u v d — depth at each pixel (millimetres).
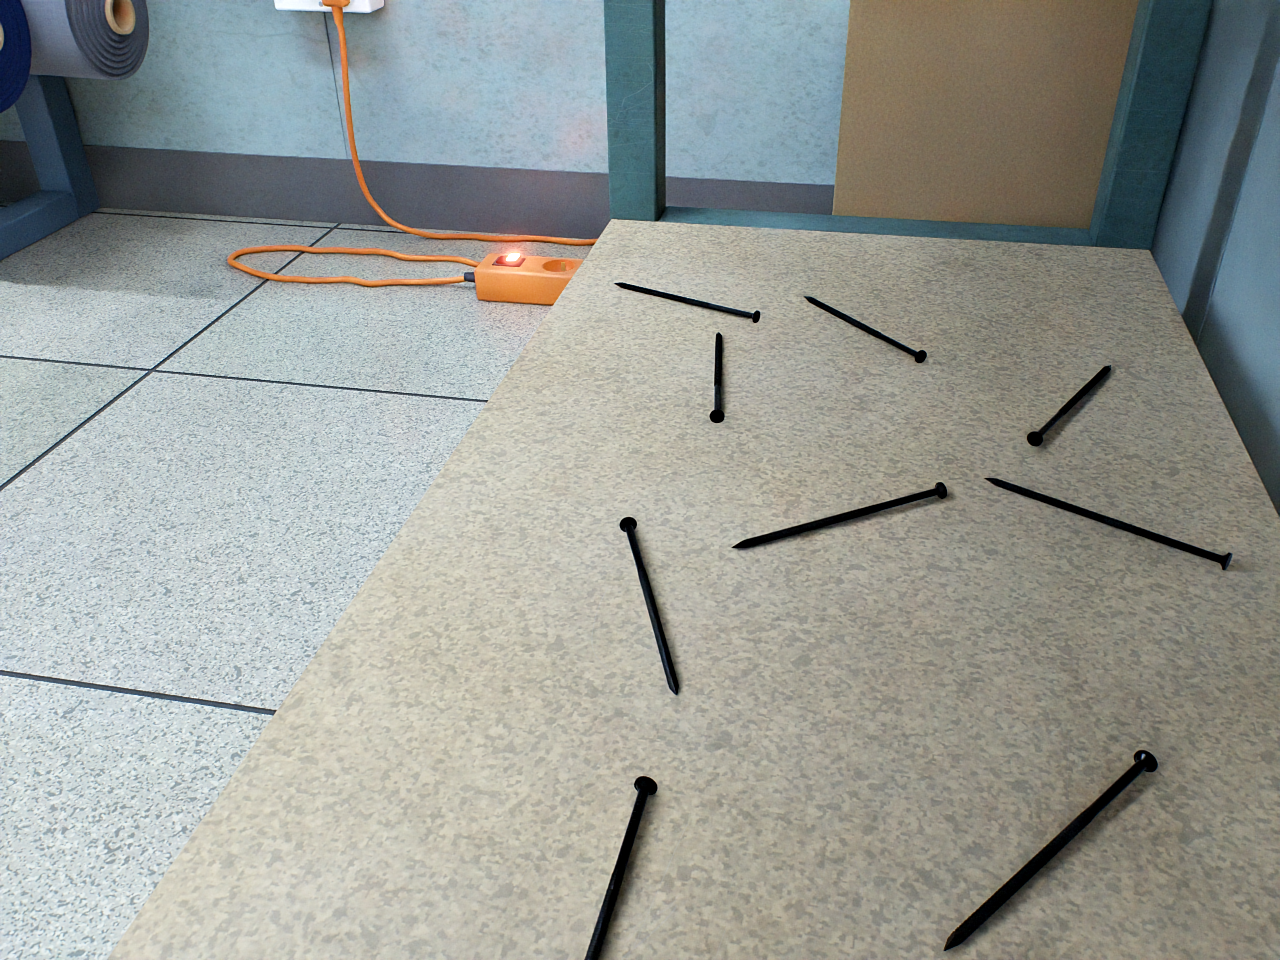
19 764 701
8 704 747
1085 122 950
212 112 1502
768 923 346
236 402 1104
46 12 1239
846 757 404
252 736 718
